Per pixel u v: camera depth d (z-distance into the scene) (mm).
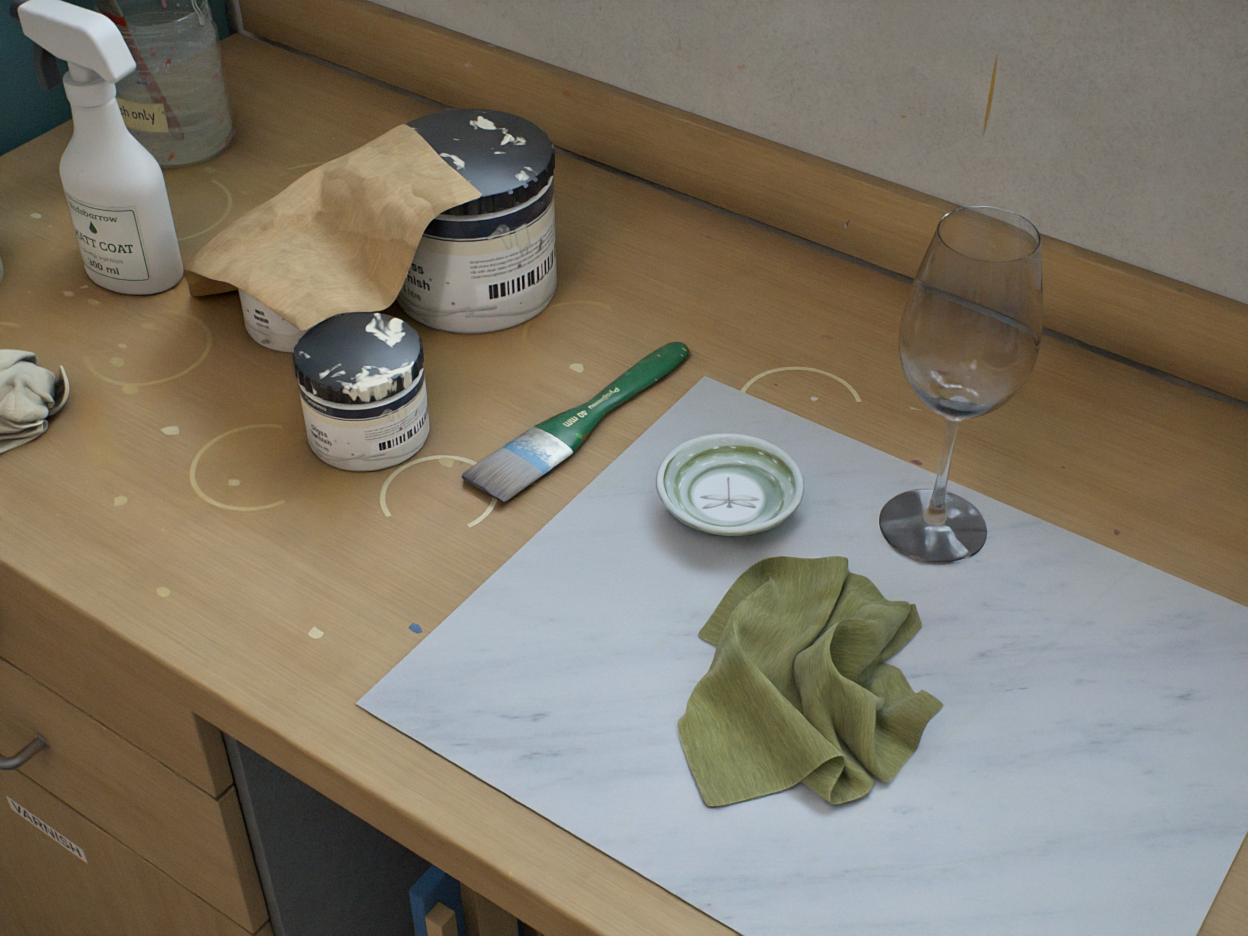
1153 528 1050
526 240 1168
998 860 858
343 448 1075
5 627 1151
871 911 835
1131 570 1019
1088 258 1157
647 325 1213
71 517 1056
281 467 1093
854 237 1268
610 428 1124
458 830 873
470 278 1169
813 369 1173
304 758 919
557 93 1369
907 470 1090
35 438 1115
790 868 854
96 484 1080
